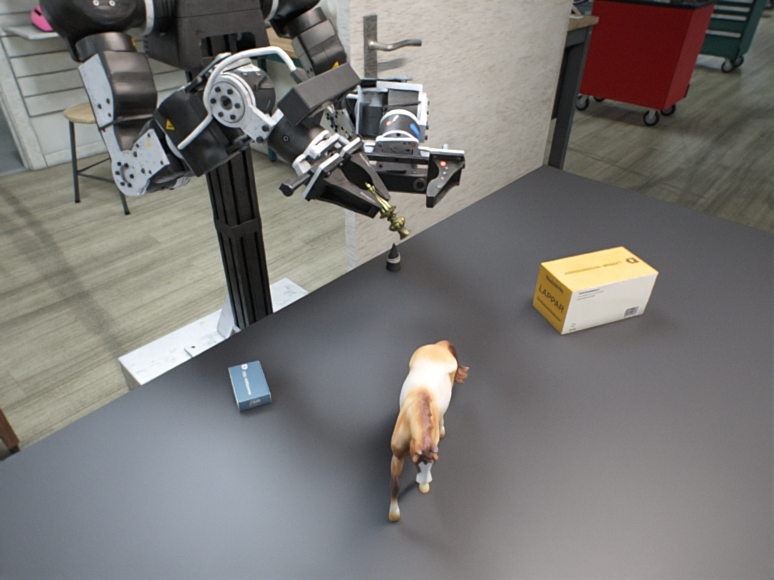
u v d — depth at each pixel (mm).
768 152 3588
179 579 492
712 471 599
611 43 3886
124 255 2387
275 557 510
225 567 502
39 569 498
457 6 1406
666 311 841
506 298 862
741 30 5151
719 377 722
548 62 1889
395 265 914
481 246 996
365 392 687
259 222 988
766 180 3203
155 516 542
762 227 2713
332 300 849
